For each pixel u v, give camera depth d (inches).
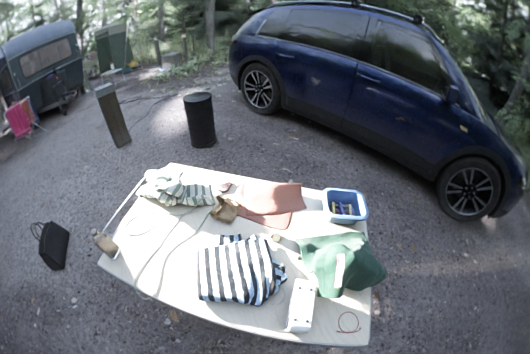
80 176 74.22
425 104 48.96
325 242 24.42
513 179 29.23
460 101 40.52
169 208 29.03
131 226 26.25
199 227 26.53
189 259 23.13
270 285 19.63
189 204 28.41
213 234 25.95
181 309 18.48
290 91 88.20
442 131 47.49
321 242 24.51
